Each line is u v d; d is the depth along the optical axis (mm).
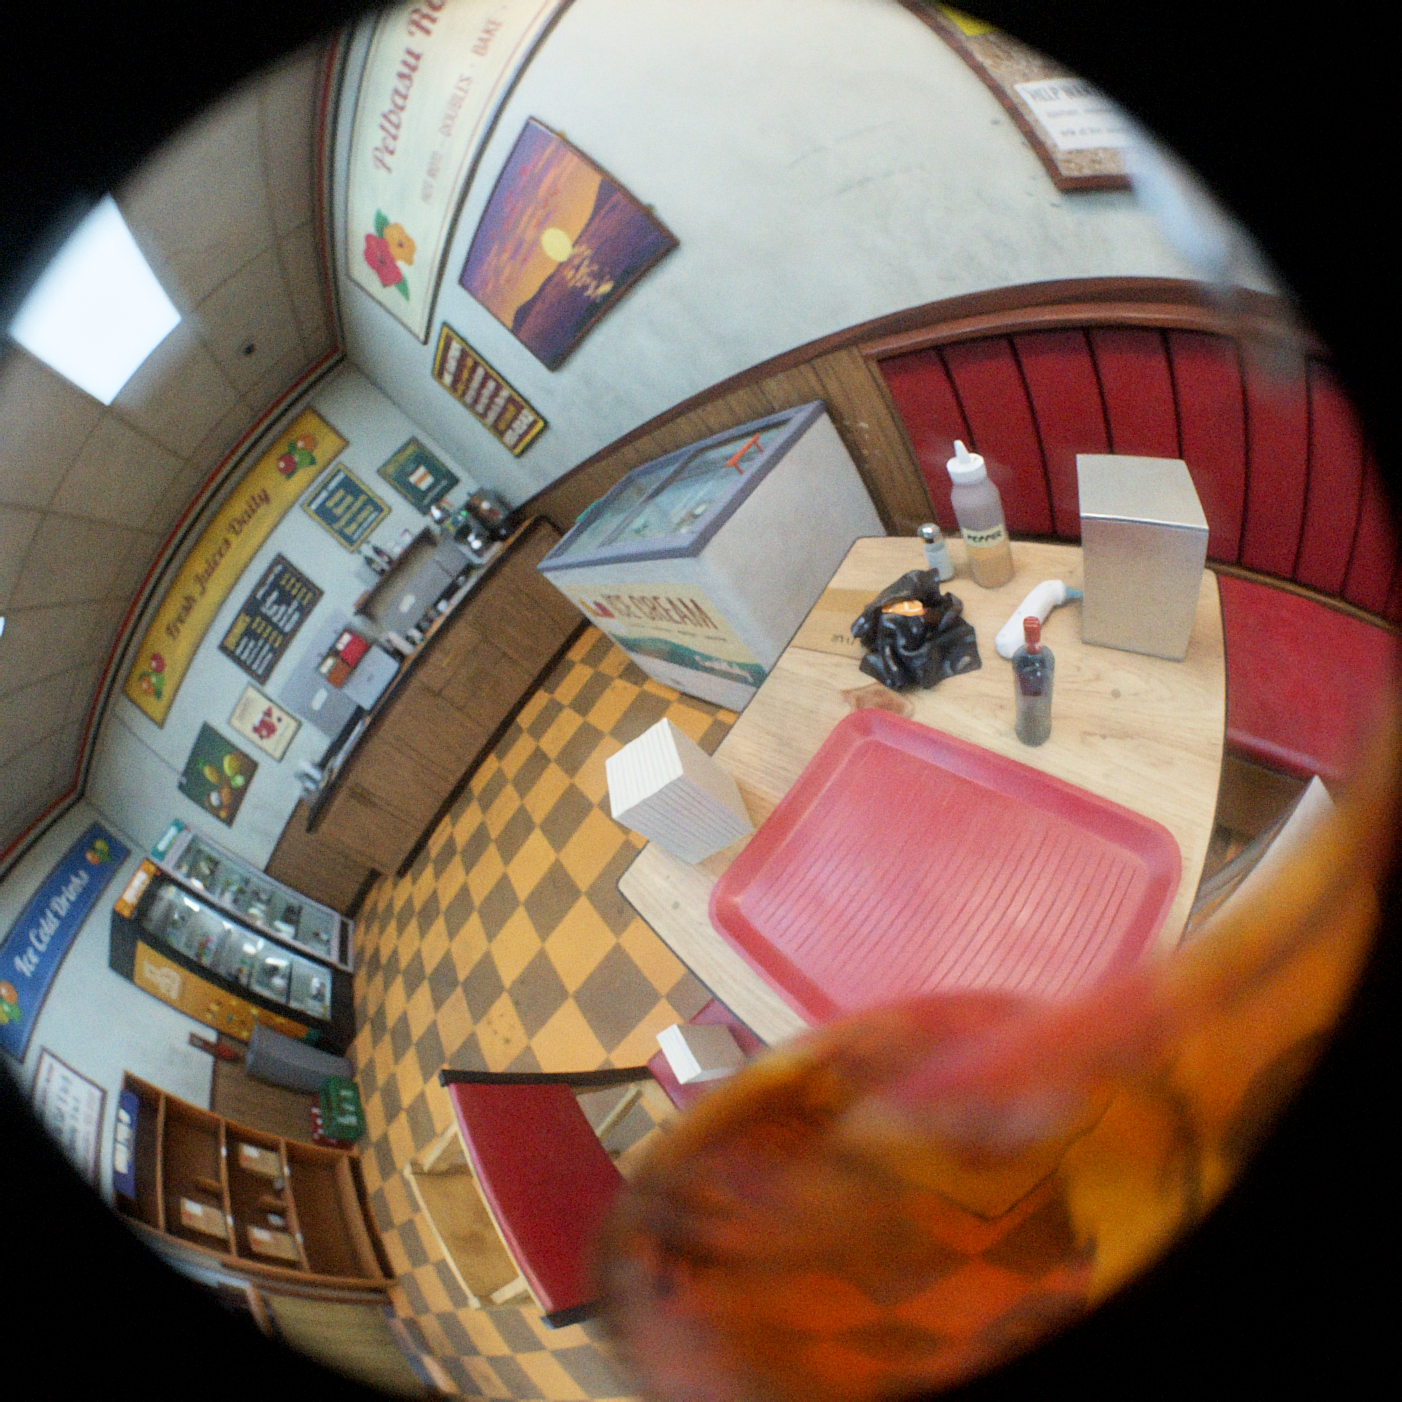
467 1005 1612
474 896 2122
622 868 1606
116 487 862
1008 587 429
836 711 513
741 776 549
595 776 2086
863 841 391
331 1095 1399
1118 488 208
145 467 1039
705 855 501
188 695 2084
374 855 2688
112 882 1259
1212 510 288
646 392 1313
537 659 3109
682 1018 1066
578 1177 315
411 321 1445
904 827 371
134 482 1010
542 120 349
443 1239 253
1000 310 430
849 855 392
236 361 1209
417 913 2428
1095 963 177
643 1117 886
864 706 489
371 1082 1602
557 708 2814
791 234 542
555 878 1809
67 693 1032
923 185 279
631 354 1169
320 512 2463
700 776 444
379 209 696
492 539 3294
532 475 2472
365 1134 1309
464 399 1986
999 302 414
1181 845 165
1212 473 247
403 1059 1597
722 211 551
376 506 2707
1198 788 170
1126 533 204
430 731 2784
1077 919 210
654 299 907
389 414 2536
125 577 1390
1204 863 139
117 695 1604
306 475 2307
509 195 629
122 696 1642
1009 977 224
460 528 2752
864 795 421
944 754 377
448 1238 261
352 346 1953
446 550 3120
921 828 358
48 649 707
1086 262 202
